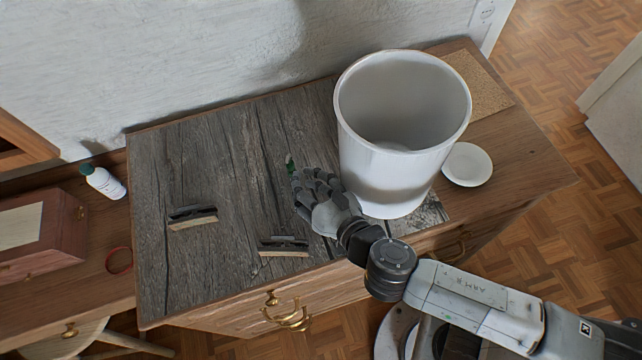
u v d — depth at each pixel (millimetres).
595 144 1777
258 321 1080
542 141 783
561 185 732
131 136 856
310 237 710
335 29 821
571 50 2078
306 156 800
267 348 1428
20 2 577
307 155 801
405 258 517
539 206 1641
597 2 2250
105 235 868
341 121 507
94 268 830
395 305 1434
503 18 961
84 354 1460
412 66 587
